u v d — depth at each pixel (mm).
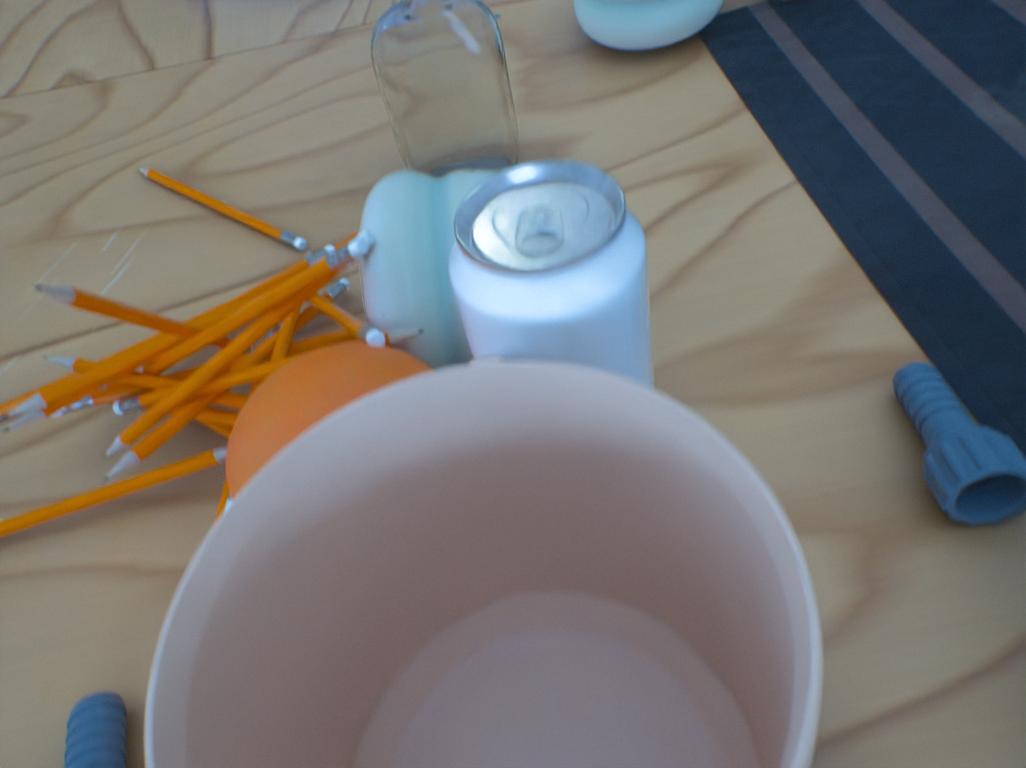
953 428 357
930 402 372
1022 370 400
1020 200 474
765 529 203
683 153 559
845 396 406
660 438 234
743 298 461
